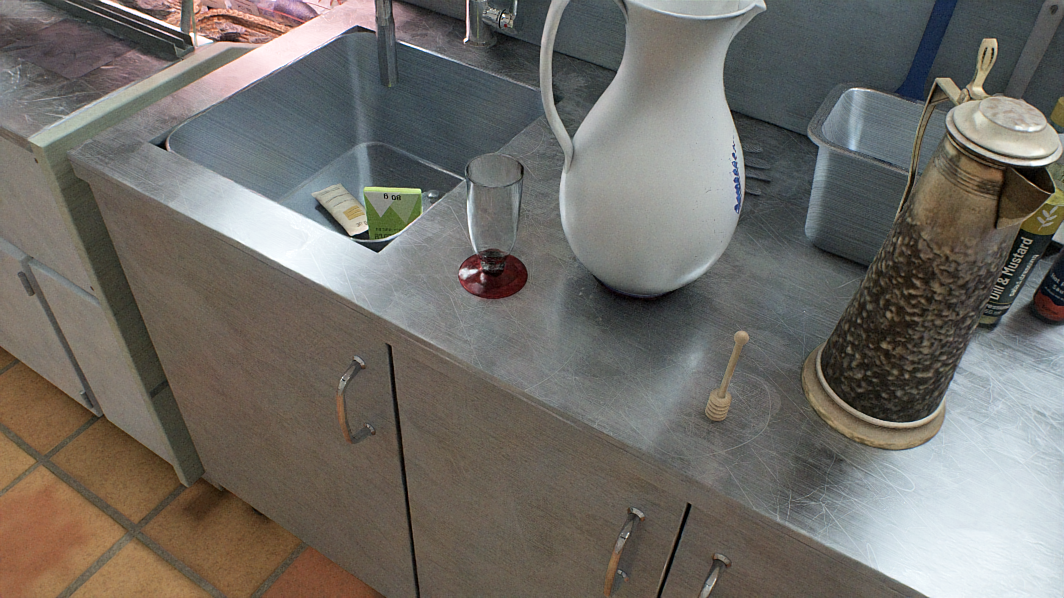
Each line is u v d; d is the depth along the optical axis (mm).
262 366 1118
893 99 919
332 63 1297
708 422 767
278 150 1265
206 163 1153
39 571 1570
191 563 1598
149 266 1133
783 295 896
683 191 743
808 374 800
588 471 829
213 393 1283
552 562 989
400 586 1331
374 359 935
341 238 936
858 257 927
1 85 1153
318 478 1248
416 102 1334
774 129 1139
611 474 810
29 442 1784
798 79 1086
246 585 1570
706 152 739
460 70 1248
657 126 727
